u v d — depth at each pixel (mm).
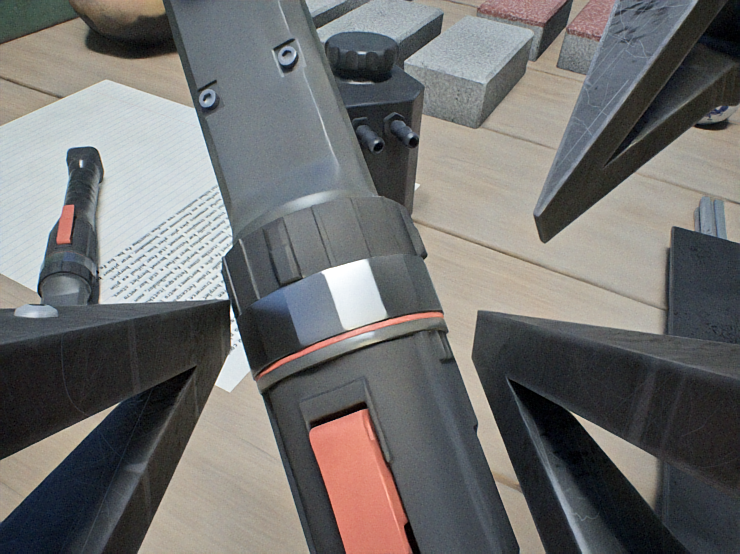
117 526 70
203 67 118
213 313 99
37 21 805
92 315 68
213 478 341
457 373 108
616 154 120
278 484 341
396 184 480
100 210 519
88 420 363
